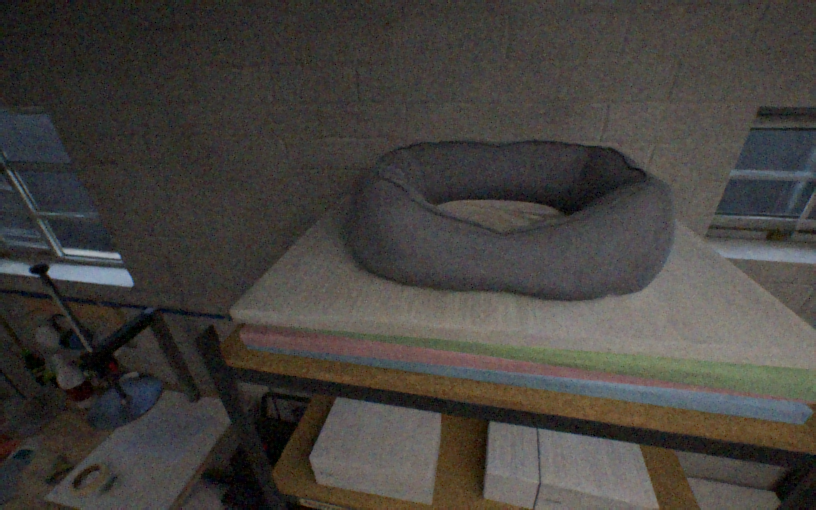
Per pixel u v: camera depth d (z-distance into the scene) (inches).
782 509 20.51
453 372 20.06
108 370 45.57
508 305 19.66
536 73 30.46
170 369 64.26
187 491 49.18
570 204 26.86
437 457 30.75
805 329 17.41
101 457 52.79
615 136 31.67
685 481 29.28
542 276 18.32
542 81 30.67
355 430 29.68
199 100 37.64
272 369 21.59
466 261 18.81
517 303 19.81
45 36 37.44
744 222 37.55
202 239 47.26
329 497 28.81
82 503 47.25
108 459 52.49
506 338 18.12
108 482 49.54
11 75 40.57
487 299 20.20
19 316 65.30
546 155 26.85
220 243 46.99
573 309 19.22
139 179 44.36
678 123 30.25
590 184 24.27
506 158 27.57
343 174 38.63
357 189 21.53
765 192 96.08
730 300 19.60
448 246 18.70
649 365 17.05
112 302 57.26
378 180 21.19
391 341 19.93
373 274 22.88
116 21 35.22
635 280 18.34
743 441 17.15
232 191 42.54
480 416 20.00
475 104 32.60
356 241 21.28
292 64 33.99
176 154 41.50
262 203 42.56
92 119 41.37
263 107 36.65
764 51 26.87
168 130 40.14
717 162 31.12
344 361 21.41
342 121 35.78
